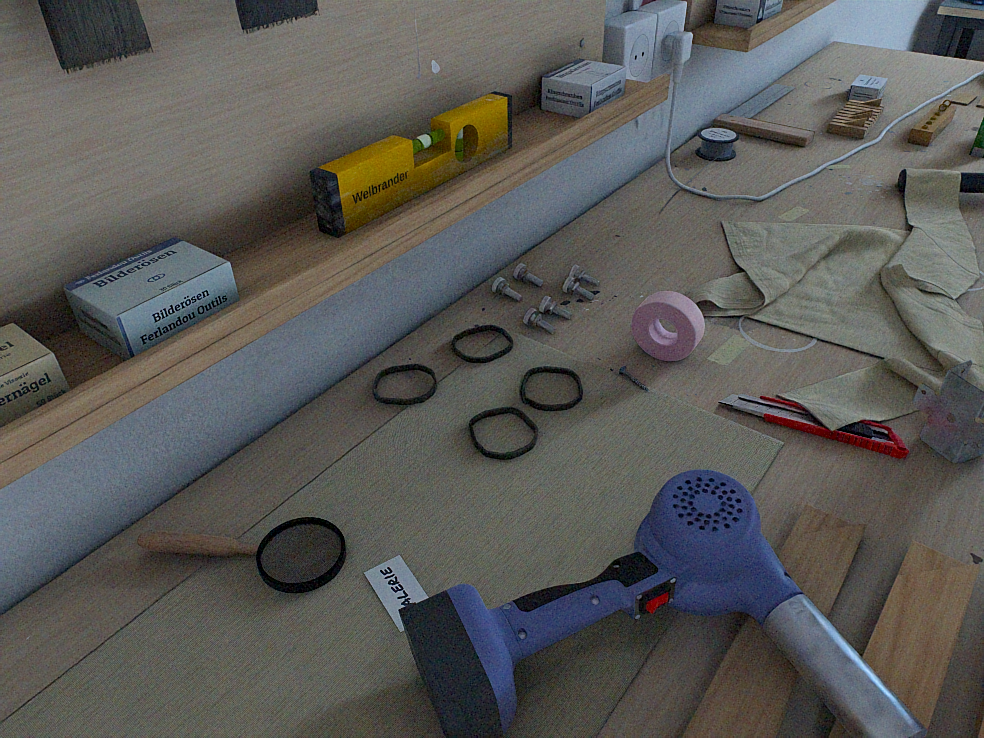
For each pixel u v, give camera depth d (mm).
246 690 490
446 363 772
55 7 377
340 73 587
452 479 638
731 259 935
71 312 481
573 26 824
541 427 689
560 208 1008
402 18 619
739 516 480
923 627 502
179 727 471
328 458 663
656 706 479
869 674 436
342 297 726
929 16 2643
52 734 468
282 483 640
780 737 462
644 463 650
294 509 614
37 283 457
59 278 467
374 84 620
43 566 566
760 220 1019
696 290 846
